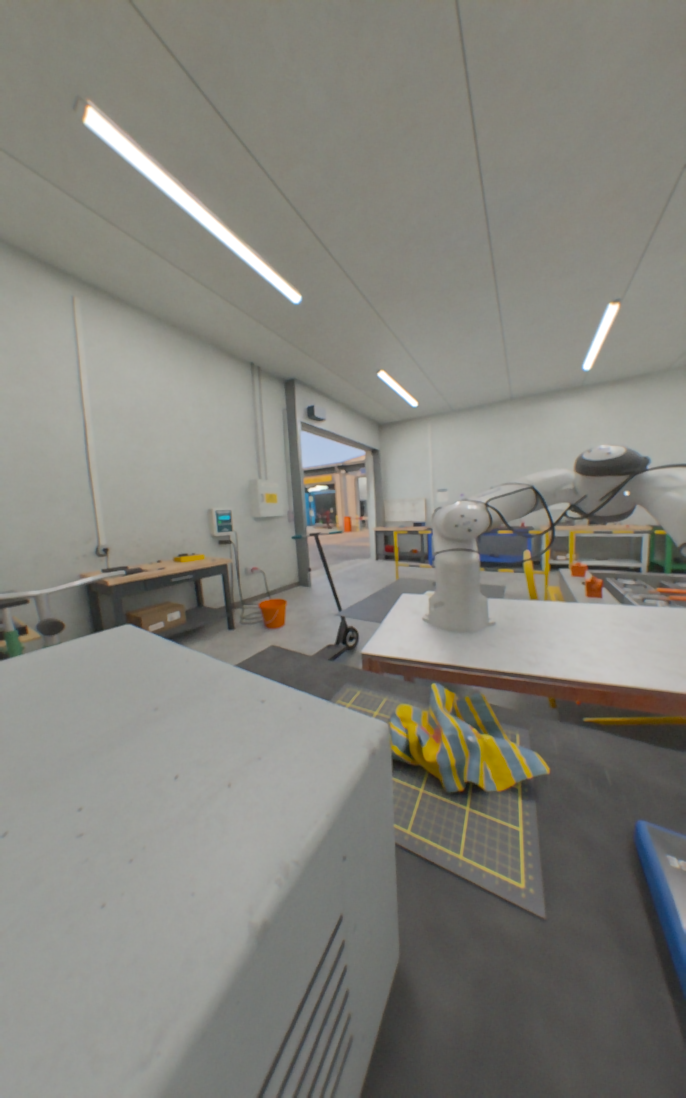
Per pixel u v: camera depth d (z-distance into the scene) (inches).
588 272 86.80
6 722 7.02
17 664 10.06
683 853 8.75
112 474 90.49
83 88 44.17
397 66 43.48
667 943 7.47
